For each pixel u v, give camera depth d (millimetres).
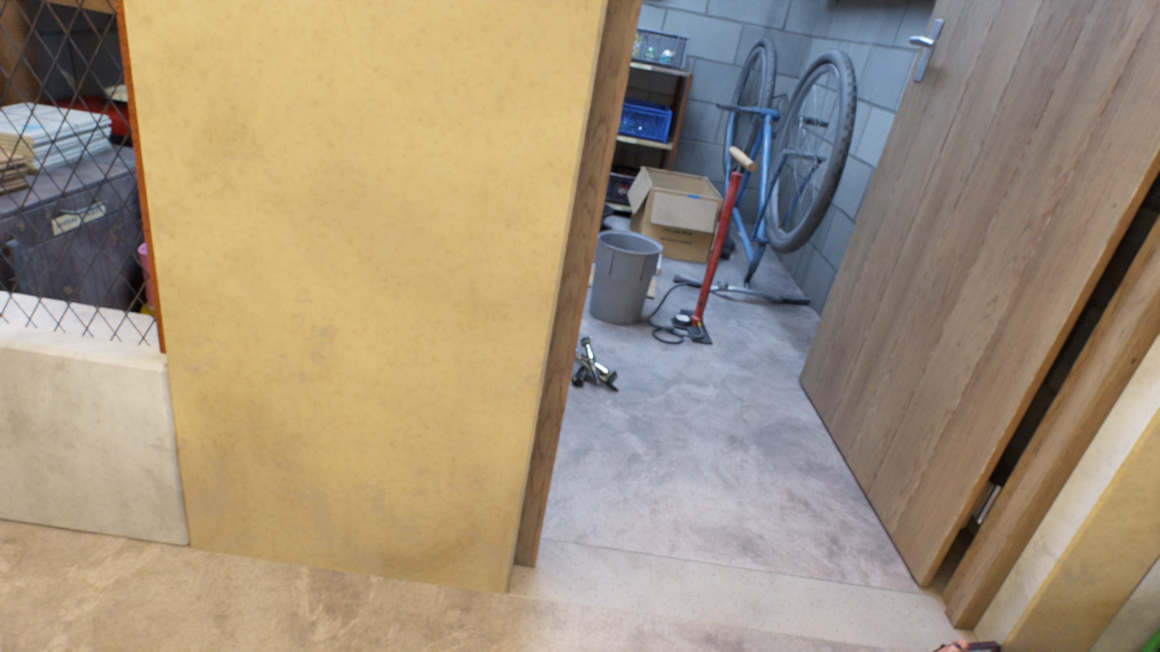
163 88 797
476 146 820
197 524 1103
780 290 2849
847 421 1738
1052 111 1175
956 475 1283
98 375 978
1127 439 1015
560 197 846
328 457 1036
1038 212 1173
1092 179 1066
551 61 775
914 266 1536
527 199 848
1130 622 1161
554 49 769
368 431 1013
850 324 1801
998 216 1275
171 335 946
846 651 1181
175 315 932
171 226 874
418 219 863
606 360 2002
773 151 2519
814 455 1735
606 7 754
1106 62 1072
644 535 1355
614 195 3396
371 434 1015
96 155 1634
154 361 980
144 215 904
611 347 2085
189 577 1080
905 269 1572
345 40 769
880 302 1663
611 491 1461
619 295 2185
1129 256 1243
